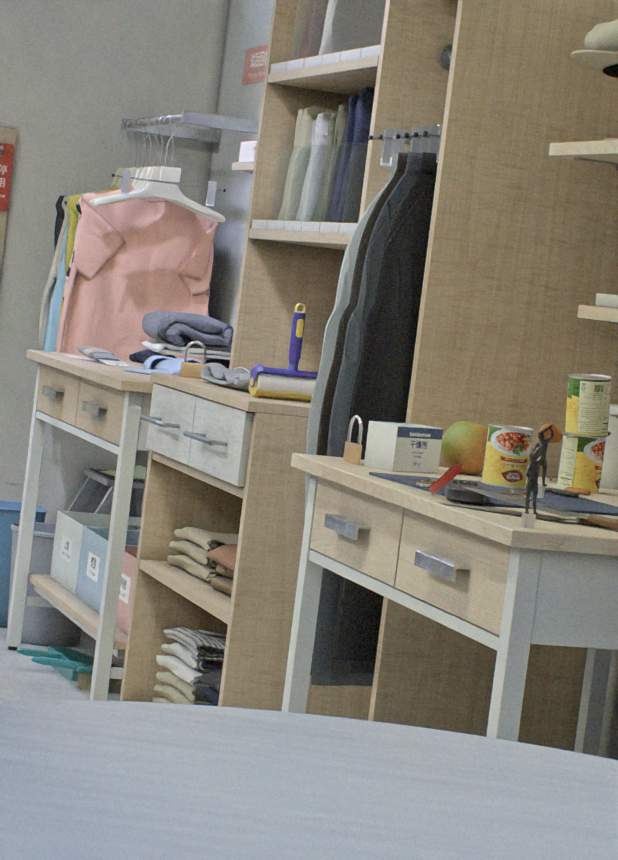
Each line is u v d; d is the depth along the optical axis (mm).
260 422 4605
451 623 3452
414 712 4329
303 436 4637
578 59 4127
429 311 4258
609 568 3284
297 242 5165
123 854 1440
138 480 7090
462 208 4258
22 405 7252
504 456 3874
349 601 4309
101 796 1588
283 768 1753
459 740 1952
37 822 1494
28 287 7220
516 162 4283
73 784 1614
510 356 4319
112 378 5463
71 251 6920
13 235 7189
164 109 7302
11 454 7257
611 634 3296
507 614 3253
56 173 7212
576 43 4297
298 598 4116
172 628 5333
